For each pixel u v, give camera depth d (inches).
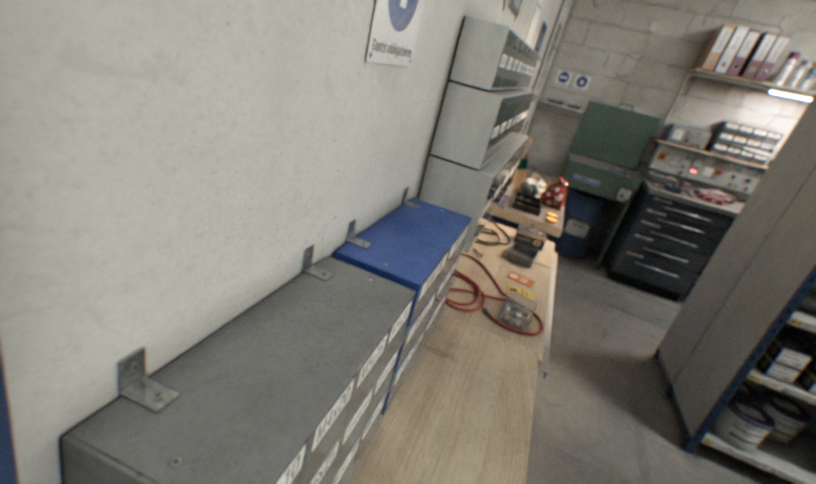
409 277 25.63
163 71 11.67
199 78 12.80
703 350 88.43
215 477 12.53
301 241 22.25
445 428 29.59
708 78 146.73
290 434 14.27
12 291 10.17
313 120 19.31
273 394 15.55
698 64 143.28
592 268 156.79
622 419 87.10
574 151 164.33
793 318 70.51
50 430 12.48
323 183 22.29
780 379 75.09
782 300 71.15
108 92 10.54
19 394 11.25
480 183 38.95
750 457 79.78
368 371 19.83
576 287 138.55
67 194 10.49
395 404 30.41
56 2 9.05
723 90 146.45
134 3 10.43
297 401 15.51
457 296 49.25
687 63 147.27
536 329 46.95
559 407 85.55
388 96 26.40
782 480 83.53
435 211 37.38
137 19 10.61
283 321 19.27
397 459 26.56
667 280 143.84
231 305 18.38
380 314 21.50
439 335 38.98
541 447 75.32
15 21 8.57
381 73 24.33
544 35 100.82
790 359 73.58
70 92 9.80
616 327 120.88
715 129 150.33
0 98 8.74
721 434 82.22
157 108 11.87
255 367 16.49
